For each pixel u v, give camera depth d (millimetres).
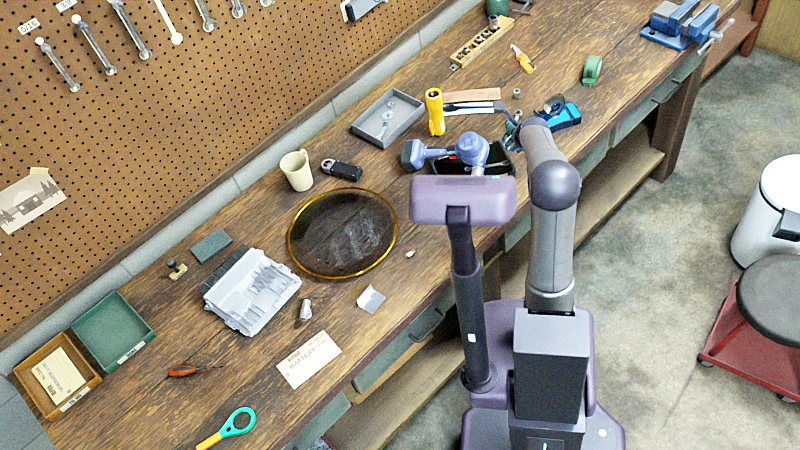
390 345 1824
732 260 2691
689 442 2327
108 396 1749
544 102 2102
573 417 1474
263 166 2102
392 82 2265
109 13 1492
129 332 1845
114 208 1773
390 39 2183
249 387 1699
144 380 1759
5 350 1796
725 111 3125
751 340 2389
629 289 2686
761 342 2380
